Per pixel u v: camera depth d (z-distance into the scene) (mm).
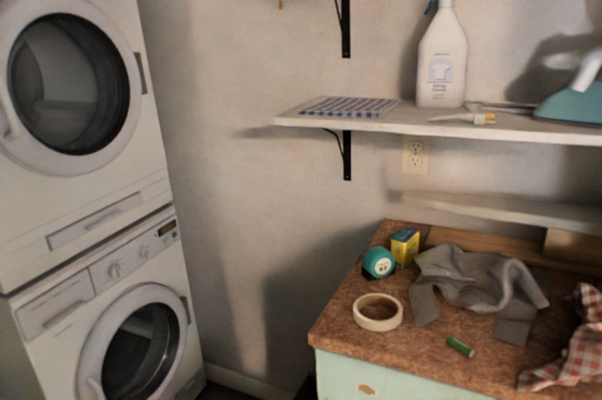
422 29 1044
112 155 1226
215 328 1801
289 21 1171
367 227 1317
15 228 1056
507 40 981
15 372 1211
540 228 1109
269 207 1442
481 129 830
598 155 994
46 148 1055
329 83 1192
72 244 1205
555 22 932
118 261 1352
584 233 962
